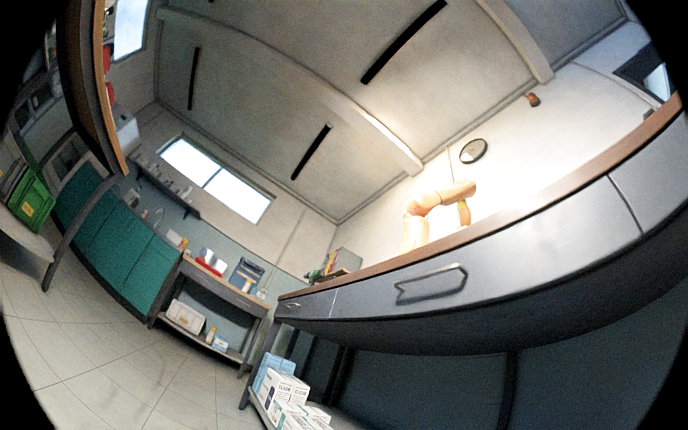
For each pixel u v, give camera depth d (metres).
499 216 0.316
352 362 1.384
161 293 1.423
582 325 0.256
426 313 0.361
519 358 0.532
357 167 2.679
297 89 2.001
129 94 1.583
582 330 0.284
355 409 1.027
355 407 1.040
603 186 0.134
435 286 0.370
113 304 0.895
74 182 0.835
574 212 0.179
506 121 1.329
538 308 0.233
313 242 3.299
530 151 0.995
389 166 2.521
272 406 0.618
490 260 0.293
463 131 1.805
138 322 1.067
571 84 0.682
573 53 0.578
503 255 0.274
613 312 0.171
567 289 0.172
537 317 0.261
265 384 0.802
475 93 1.490
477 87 1.435
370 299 0.522
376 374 1.130
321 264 3.220
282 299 1.243
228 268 2.374
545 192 0.240
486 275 0.285
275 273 2.733
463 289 0.311
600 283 0.135
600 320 0.215
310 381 1.613
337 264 2.039
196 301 1.959
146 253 1.365
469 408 0.552
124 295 1.068
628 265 0.087
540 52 0.774
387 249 1.965
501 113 1.429
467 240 0.359
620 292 0.122
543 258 0.206
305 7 1.218
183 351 1.275
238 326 2.144
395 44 1.346
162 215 1.977
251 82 2.004
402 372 0.994
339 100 1.866
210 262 2.105
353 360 1.391
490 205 1.158
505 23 0.757
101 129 0.365
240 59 1.755
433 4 0.939
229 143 2.907
